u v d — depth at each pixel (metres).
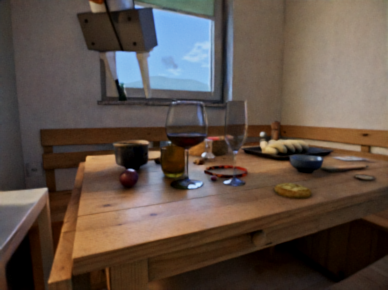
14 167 1.169
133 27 0.348
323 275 1.284
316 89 1.742
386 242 0.969
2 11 1.093
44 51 1.301
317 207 0.459
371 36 1.373
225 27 1.881
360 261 1.073
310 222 0.544
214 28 1.843
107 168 0.756
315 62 1.737
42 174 1.361
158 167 0.774
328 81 1.648
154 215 0.401
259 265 1.378
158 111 1.620
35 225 0.969
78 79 1.390
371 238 1.025
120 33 0.362
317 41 1.710
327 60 1.646
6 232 0.492
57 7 1.300
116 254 0.300
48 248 0.799
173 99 1.694
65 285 0.278
